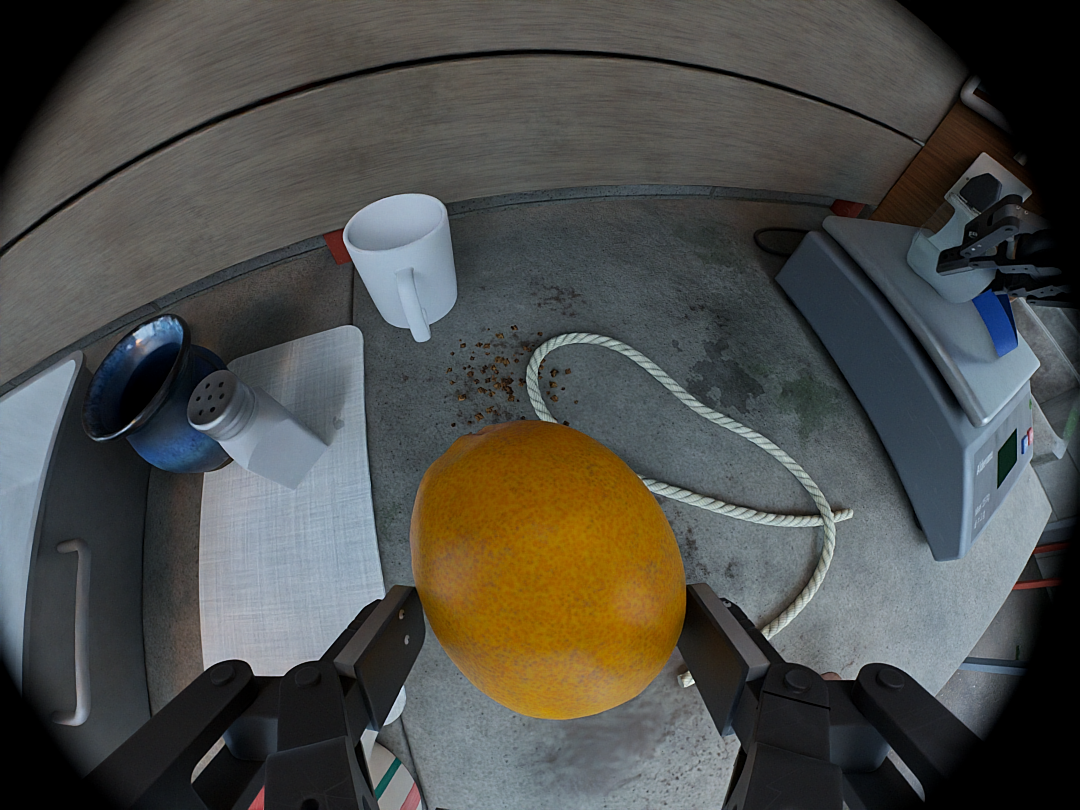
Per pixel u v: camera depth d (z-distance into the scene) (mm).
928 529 189
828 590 195
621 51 194
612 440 252
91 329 239
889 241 229
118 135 127
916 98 208
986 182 192
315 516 219
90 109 103
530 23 168
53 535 116
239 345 294
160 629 173
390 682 68
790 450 247
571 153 277
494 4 152
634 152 285
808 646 178
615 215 383
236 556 202
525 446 81
